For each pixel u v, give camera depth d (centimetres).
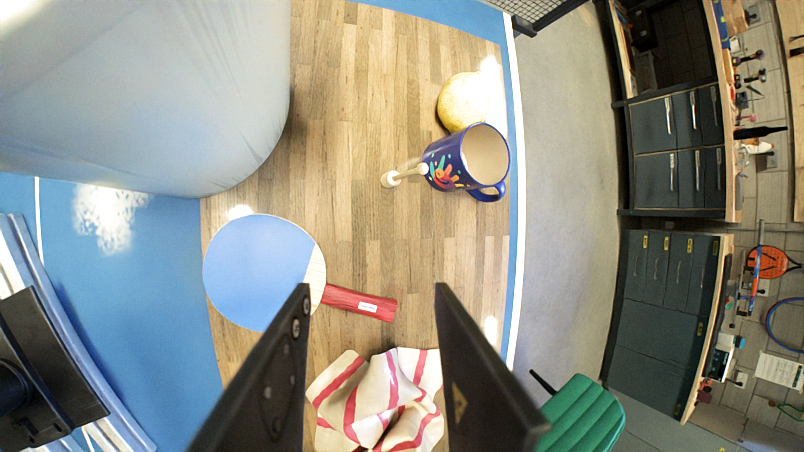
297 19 31.0
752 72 113.2
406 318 40.2
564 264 166.9
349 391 32.2
